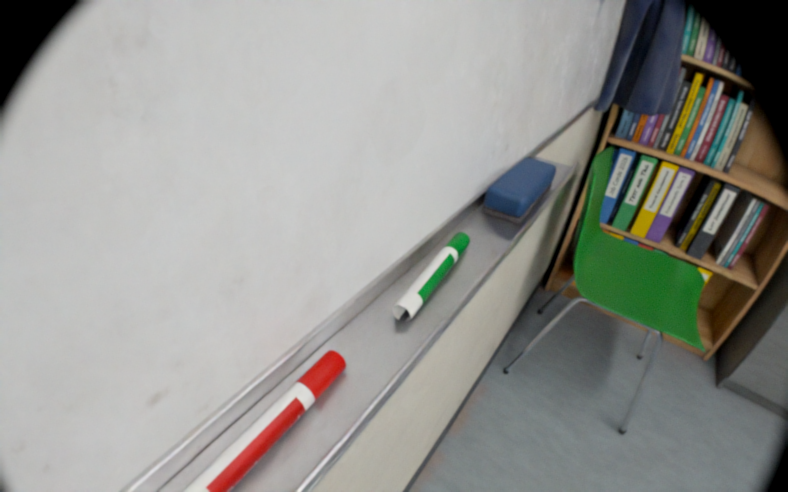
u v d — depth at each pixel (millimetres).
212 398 213
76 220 117
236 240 181
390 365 270
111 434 163
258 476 206
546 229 1211
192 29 121
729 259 1293
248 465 200
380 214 283
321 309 271
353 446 504
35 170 100
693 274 1205
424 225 359
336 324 288
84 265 126
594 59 731
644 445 1225
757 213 1150
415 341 288
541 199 481
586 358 1523
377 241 297
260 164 174
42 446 134
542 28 404
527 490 1115
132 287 146
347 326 297
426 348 276
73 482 153
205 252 169
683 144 1214
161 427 188
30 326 116
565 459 1191
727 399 1364
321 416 237
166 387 181
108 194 123
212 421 215
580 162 1285
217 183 159
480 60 311
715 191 1221
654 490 1102
